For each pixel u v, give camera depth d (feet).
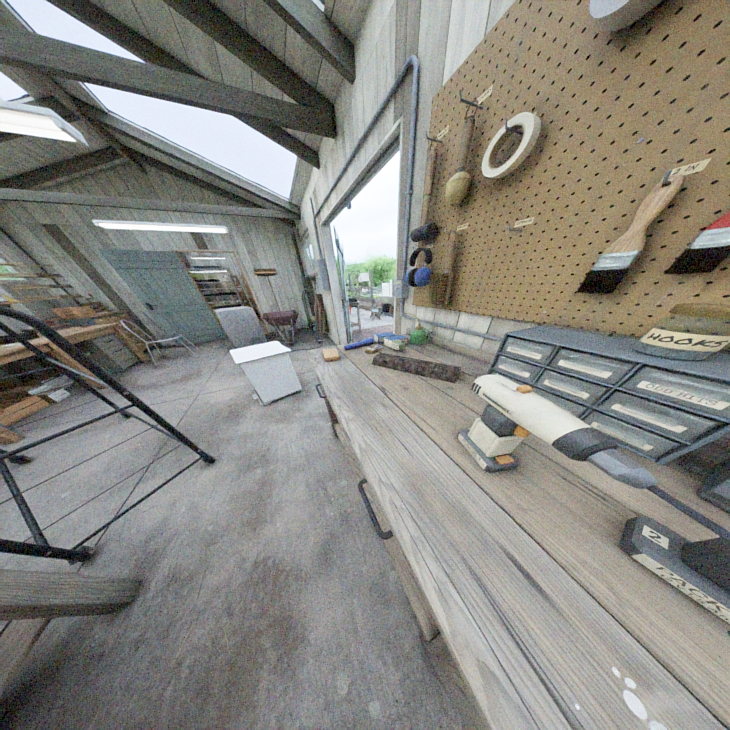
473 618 0.575
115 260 8.462
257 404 5.445
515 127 1.344
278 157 5.498
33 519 2.409
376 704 1.521
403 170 2.570
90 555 2.406
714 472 0.920
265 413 5.046
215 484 3.284
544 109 1.271
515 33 1.278
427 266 2.633
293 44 2.806
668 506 0.821
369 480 0.992
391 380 1.953
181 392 6.273
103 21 3.031
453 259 2.238
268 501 2.987
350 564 2.281
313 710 1.511
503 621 0.568
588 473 0.969
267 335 12.381
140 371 8.076
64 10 2.919
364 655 1.723
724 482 0.803
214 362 8.668
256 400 5.638
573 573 0.651
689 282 1.017
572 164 1.240
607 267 1.179
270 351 4.973
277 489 3.156
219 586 2.161
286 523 2.701
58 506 3.059
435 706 1.504
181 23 2.902
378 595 2.047
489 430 0.941
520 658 0.512
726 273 0.928
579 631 0.546
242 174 6.907
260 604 2.025
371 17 2.272
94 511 2.964
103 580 1.911
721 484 0.804
